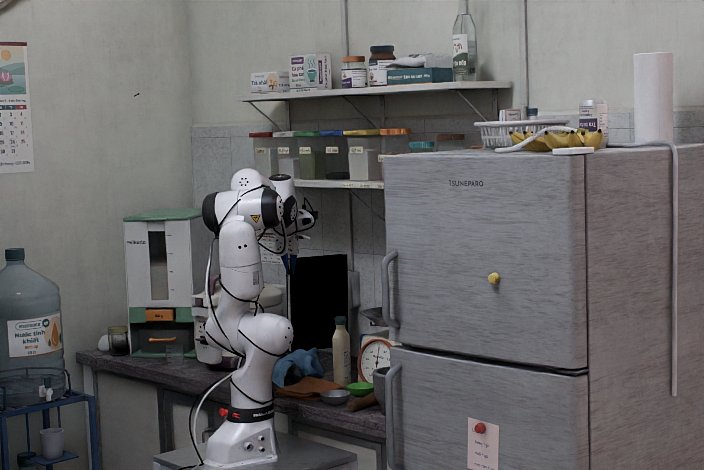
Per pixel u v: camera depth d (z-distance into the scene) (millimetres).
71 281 4232
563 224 2485
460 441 2750
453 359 2742
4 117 4019
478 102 3500
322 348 3792
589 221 2510
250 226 3024
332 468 3049
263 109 4239
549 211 2505
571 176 2467
